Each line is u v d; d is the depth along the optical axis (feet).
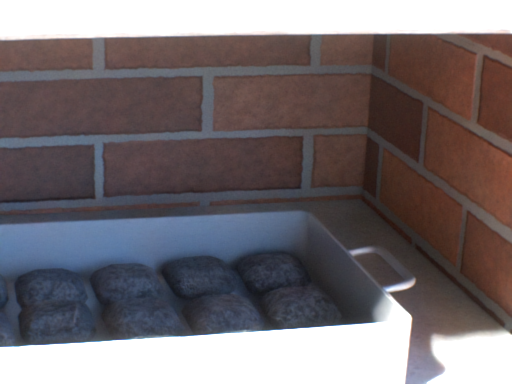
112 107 4.222
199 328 3.152
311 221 3.657
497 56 3.335
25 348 2.659
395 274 3.785
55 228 3.532
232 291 3.506
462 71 3.579
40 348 2.666
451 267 3.754
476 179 3.531
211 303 3.213
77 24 2.116
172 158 4.346
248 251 3.706
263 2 2.180
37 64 4.101
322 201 4.519
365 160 4.502
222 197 4.449
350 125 4.457
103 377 2.731
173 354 2.749
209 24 2.172
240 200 4.470
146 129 4.282
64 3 2.097
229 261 3.704
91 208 4.347
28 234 3.519
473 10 2.280
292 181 4.489
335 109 4.419
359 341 2.852
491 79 3.385
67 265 3.585
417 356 3.184
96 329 3.276
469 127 3.557
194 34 2.184
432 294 3.625
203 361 2.775
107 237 3.581
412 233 4.070
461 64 3.583
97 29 2.130
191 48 4.206
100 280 3.403
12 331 3.111
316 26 2.222
